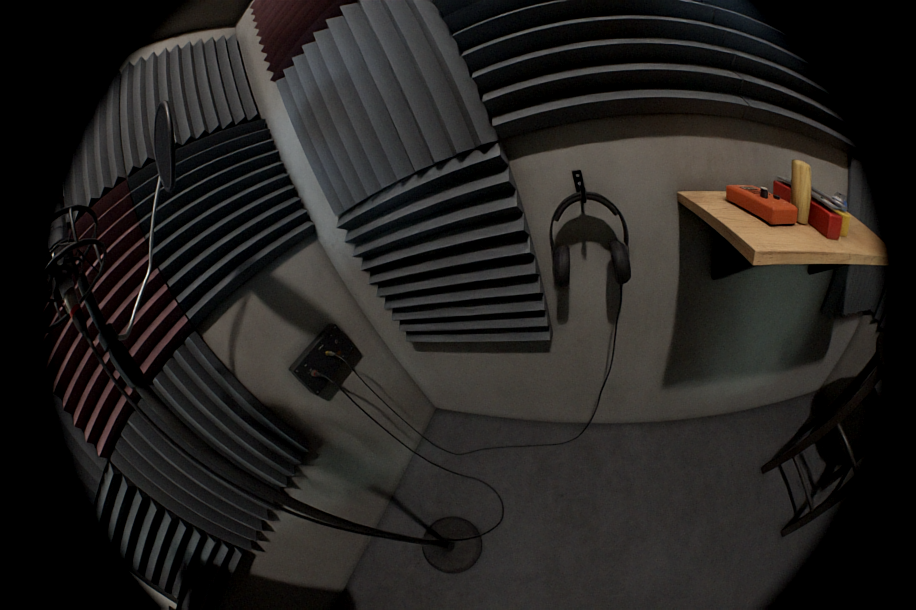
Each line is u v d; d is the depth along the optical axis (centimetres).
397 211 52.8
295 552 41.8
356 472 76.5
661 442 66.2
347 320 83.7
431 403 123.9
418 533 71.6
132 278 16.7
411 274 62.6
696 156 24.4
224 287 41.7
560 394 81.6
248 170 44.9
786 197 11.9
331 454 69.1
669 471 55.8
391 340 96.5
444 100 33.0
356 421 81.7
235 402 42.9
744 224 16.0
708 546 24.1
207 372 37.1
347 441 76.3
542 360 73.2
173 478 17.6
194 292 34.0
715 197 24.0
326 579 45.3
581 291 53.4
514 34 21.1
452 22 21.2
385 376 98.1
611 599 28.4
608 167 34.3
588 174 36.7
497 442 98.4
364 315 91.1
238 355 47.2
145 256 20.4
